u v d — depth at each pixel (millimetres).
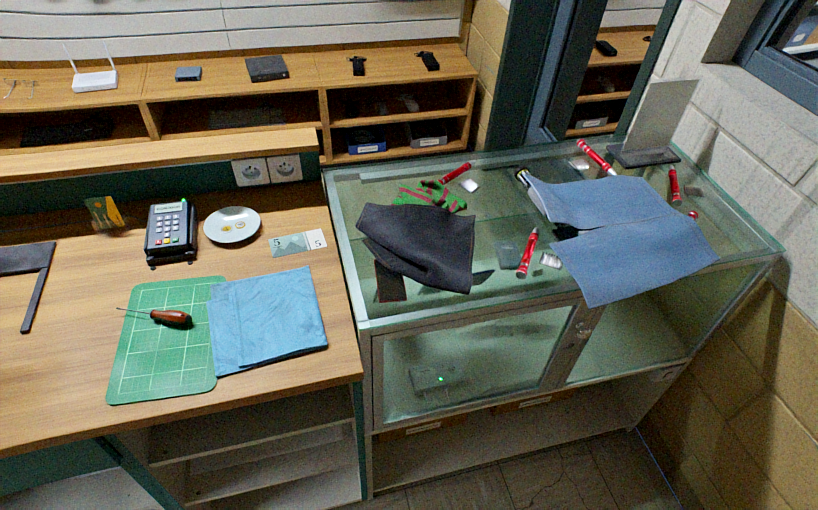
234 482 1268
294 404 1143
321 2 2414
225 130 2448
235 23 2382
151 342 912
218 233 1112
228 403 850
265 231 1130
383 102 2667
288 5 2398
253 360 891
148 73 2354
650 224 1120
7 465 847
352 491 1515
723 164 1263
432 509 1583
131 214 1145
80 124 2382
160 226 1059
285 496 1496
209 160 1090
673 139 1415
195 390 852
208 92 2262
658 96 1198
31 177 1014
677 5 1315
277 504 1480
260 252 1084
